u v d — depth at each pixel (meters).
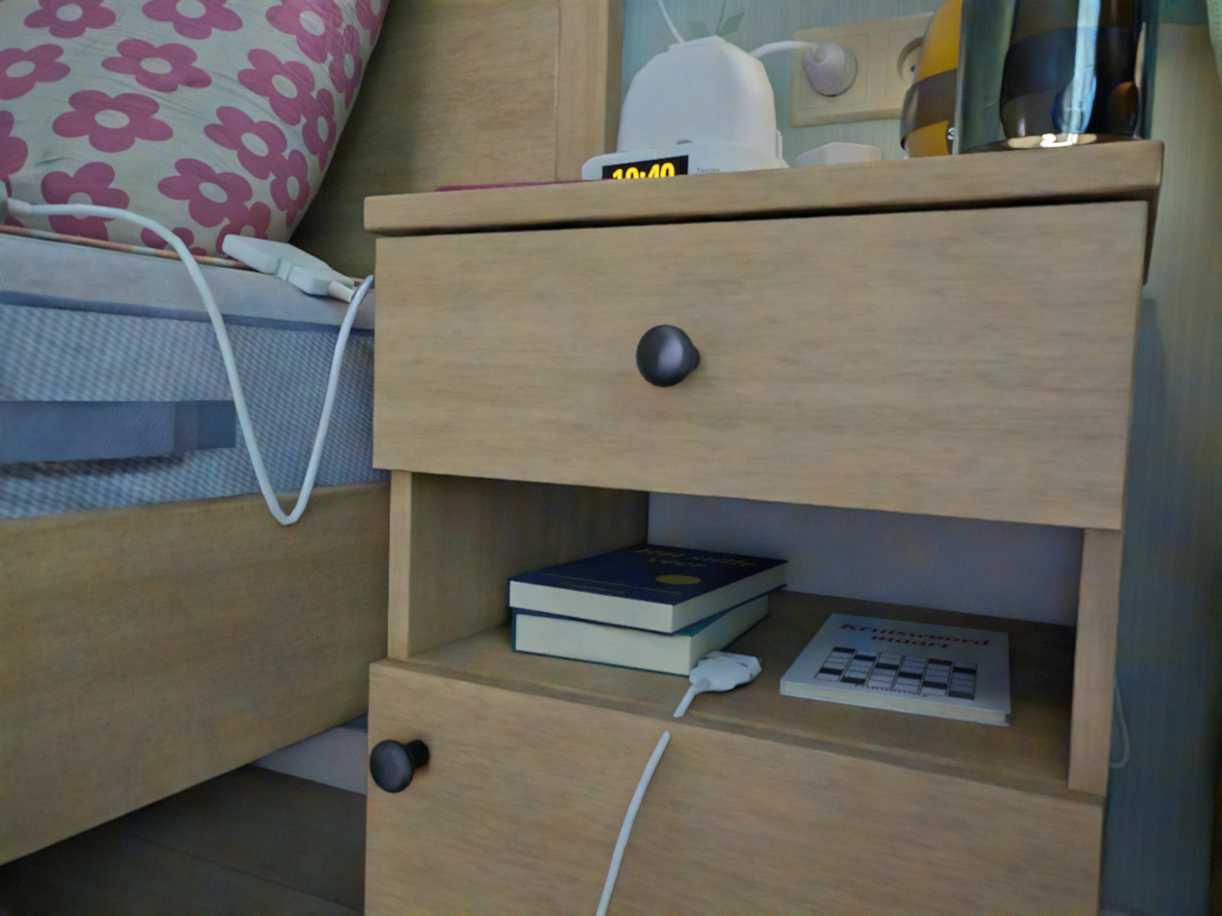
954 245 0.447
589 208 0.521
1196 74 0.732
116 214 0.549
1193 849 0.757
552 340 0.542
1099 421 0.425
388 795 0.609
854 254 0.467
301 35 0.787
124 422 0.511
